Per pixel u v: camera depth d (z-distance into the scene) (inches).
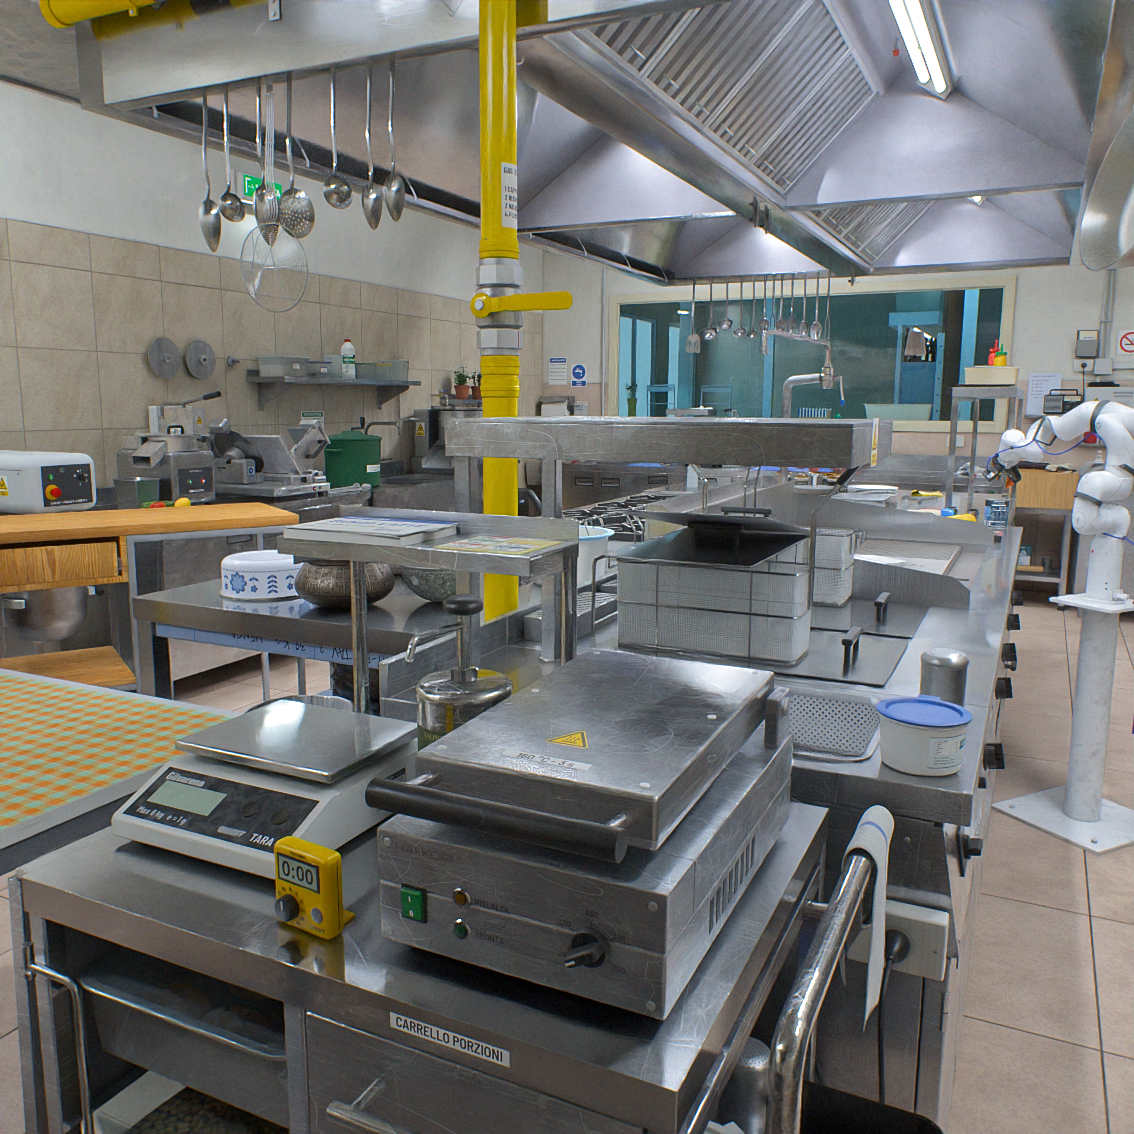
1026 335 278.54
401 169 139.45
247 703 177.69
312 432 202.02
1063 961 96.43
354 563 57.63
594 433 55.02
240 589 94.24
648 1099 28.85
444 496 246.72
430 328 282.42
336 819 42.88
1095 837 122.94
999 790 139.02
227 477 202.05
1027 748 156.01
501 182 74.76
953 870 50.95
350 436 224.30
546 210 168.05
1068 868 115.75
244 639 90.39
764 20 102.97
